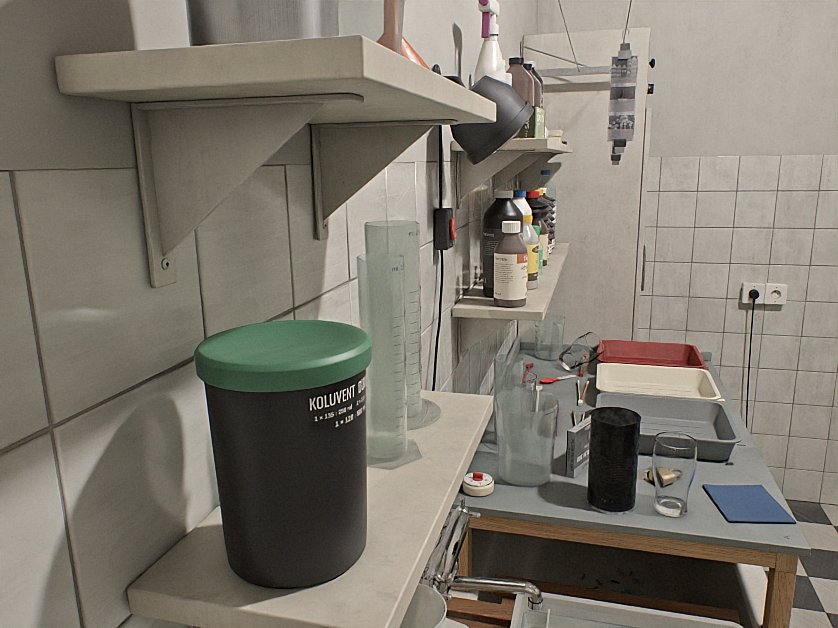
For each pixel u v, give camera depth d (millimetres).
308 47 312
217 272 518
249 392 385
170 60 333
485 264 1442
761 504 1361
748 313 2794
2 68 325
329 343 426
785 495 2925
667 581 2131
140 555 444
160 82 337
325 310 729
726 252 2763
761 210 2691
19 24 334
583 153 2334
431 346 1213
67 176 368
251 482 402
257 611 402
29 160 343
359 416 426
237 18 351
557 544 2350
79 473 387
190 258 483
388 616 396
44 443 361
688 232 2785
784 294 2707
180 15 459
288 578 417
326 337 441
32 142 345
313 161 671
